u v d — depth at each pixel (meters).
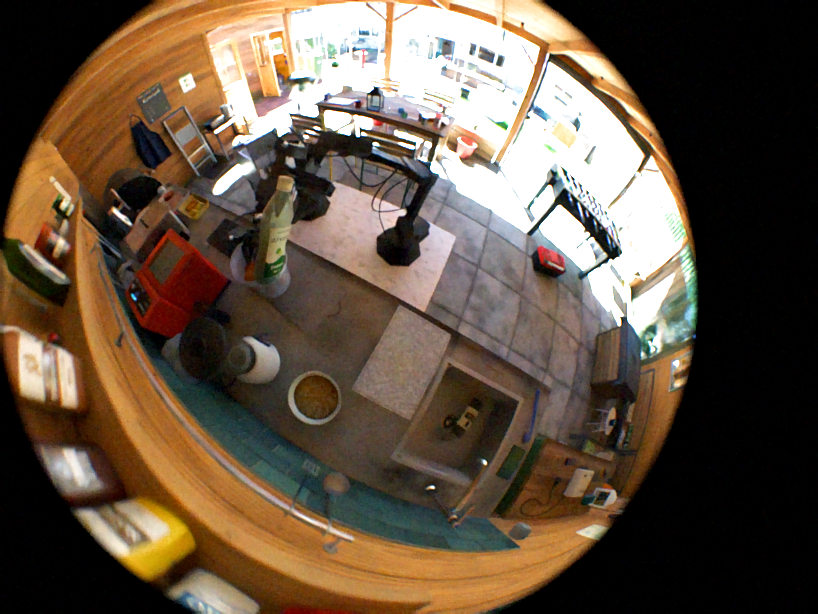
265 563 0.062
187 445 0.299
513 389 0.667
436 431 0.784
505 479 0.515
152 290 0.544
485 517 0.447
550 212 1.582
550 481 0.453
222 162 2.710
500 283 1.825
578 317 1.631
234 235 0.559
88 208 0.764
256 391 0.710
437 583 0.110
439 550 0.245
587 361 1.419
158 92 1.122
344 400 0.698
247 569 0.054
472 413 0.745
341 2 1.015
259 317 0.814
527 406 0.631
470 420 0.734
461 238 2.016
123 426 0.096
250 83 3.283
